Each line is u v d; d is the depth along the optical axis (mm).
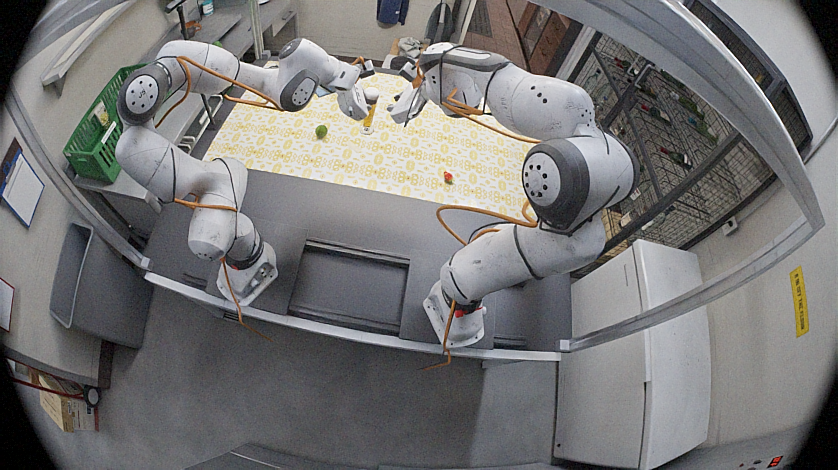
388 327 928
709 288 483
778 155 148
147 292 1446
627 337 1254
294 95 669
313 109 1312
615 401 1187
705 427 889
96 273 930
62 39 390
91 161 769
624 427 1055
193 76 459
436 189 1225
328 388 1544
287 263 950
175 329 1465
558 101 401
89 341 984
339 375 1590
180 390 1305
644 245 1306
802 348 461
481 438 1545
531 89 437
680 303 566
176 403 1257
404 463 1414
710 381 1018
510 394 1695
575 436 1375
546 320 1059
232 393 1398
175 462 1054
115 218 1248
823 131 371
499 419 1613
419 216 1157
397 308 991
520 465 1458
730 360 990
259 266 844
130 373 1222
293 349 1603
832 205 366
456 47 587
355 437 1442
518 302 1073
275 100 687
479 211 504
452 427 1556
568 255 443
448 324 783
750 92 114
